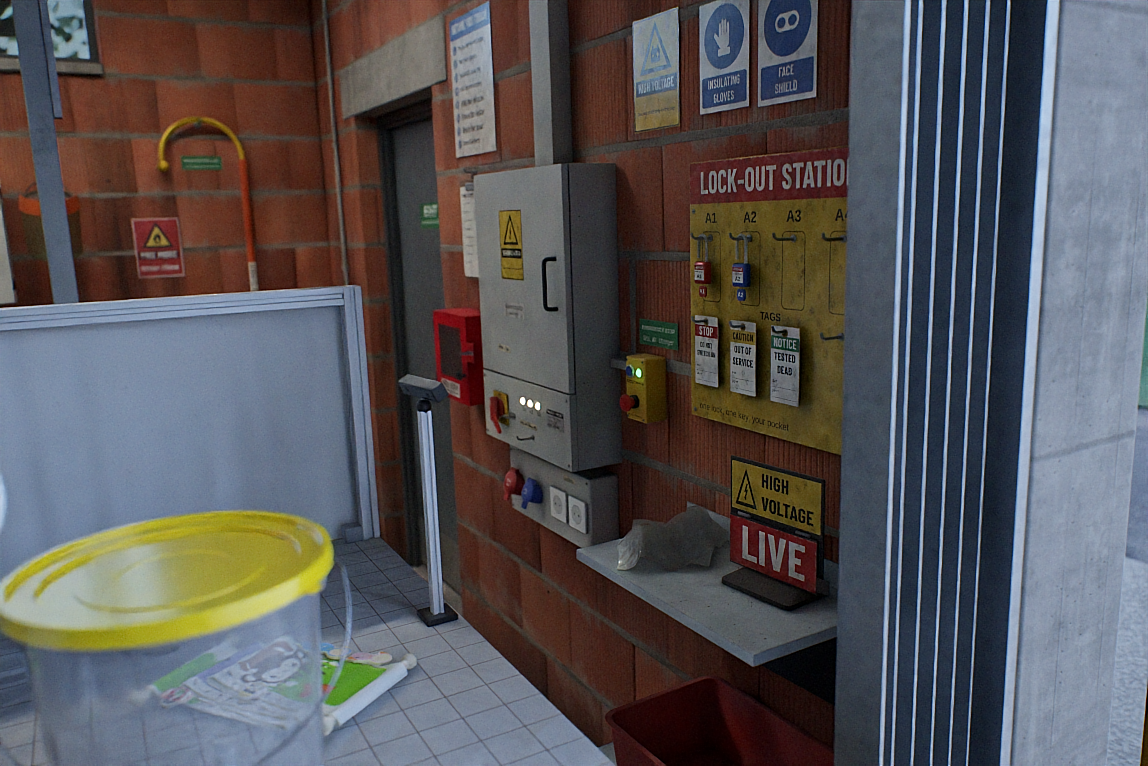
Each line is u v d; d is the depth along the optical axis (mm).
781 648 1454
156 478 1879
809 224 1594
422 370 3882
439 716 1329
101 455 1818
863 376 1141
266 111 4145
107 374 1801
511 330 2383
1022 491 1275
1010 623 1308
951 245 1166
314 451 2032
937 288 1192
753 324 1730
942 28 1092
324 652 1506
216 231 4108
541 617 2794
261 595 842
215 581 909
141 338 1825
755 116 1699
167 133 3903
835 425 1599
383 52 3382
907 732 1277
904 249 1129
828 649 1599
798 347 1629
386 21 3334
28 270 3759
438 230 3529
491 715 1327
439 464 3841
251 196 4164
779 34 1614
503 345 2437
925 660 1286
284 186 4233
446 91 2932
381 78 3435
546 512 2474
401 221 3882
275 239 4246
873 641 1181
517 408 2410
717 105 1783
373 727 1305
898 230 1067
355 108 3753
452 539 3815
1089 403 1322
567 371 2145
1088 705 1449
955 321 1223
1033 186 1193
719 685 1967
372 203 3902
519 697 1374
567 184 2068
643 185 2041
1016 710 1345
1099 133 1237
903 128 1046
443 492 3841
